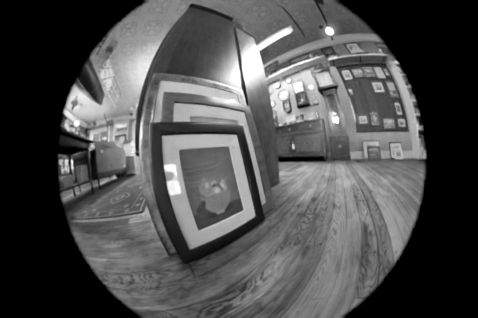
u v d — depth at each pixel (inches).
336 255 4.77
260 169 18.34
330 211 12.52
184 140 10.54
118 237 5.57
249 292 4.00
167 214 7.49
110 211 10.37
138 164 101.29
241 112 18.86
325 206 14.45
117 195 21.16
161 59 9.64
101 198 13.78
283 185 30.48
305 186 26.30
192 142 11.12
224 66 18.98
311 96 71.78
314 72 54.00
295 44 53.85
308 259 6.11
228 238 10.67
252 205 14.61
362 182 16.57
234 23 26.47
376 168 20.24
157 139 8.31
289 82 82.38
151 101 9.44
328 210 13.00
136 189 31.81
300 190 24.40
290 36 44.73
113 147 43.88
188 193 9.77
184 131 10.41
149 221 13.20
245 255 8.66
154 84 9.54
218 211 11.35
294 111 88.77
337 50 30.98
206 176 11.48
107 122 74.79
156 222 7.69
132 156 83.21
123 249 4.28
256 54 28.11
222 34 17.28
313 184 26.37
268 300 2.92
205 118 13.88
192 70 14.25
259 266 6.93
